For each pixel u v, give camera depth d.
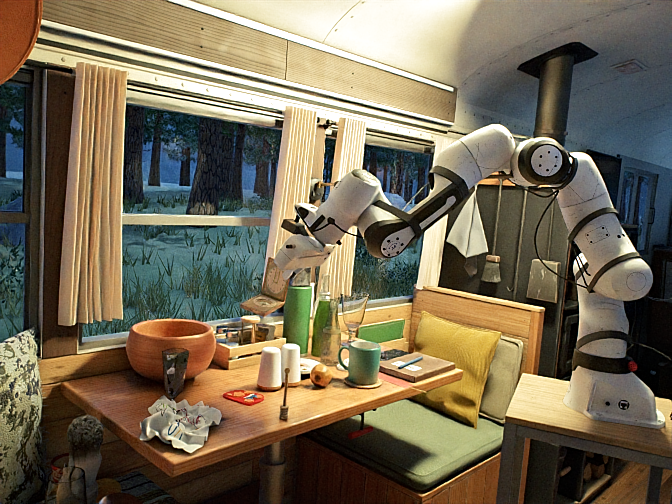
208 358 1.406
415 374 1.553
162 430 1.089
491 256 2.204
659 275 3.678
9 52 1.129
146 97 1.459
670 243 4.920
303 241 1.318
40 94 1.275
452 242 2.307
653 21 2.038
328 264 1.907
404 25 1.861
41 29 1.235
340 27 1.770
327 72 1.809
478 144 1.306
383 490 1.693
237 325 1.747
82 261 1.336
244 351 1.560
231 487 1.783
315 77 1.776
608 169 3.541
